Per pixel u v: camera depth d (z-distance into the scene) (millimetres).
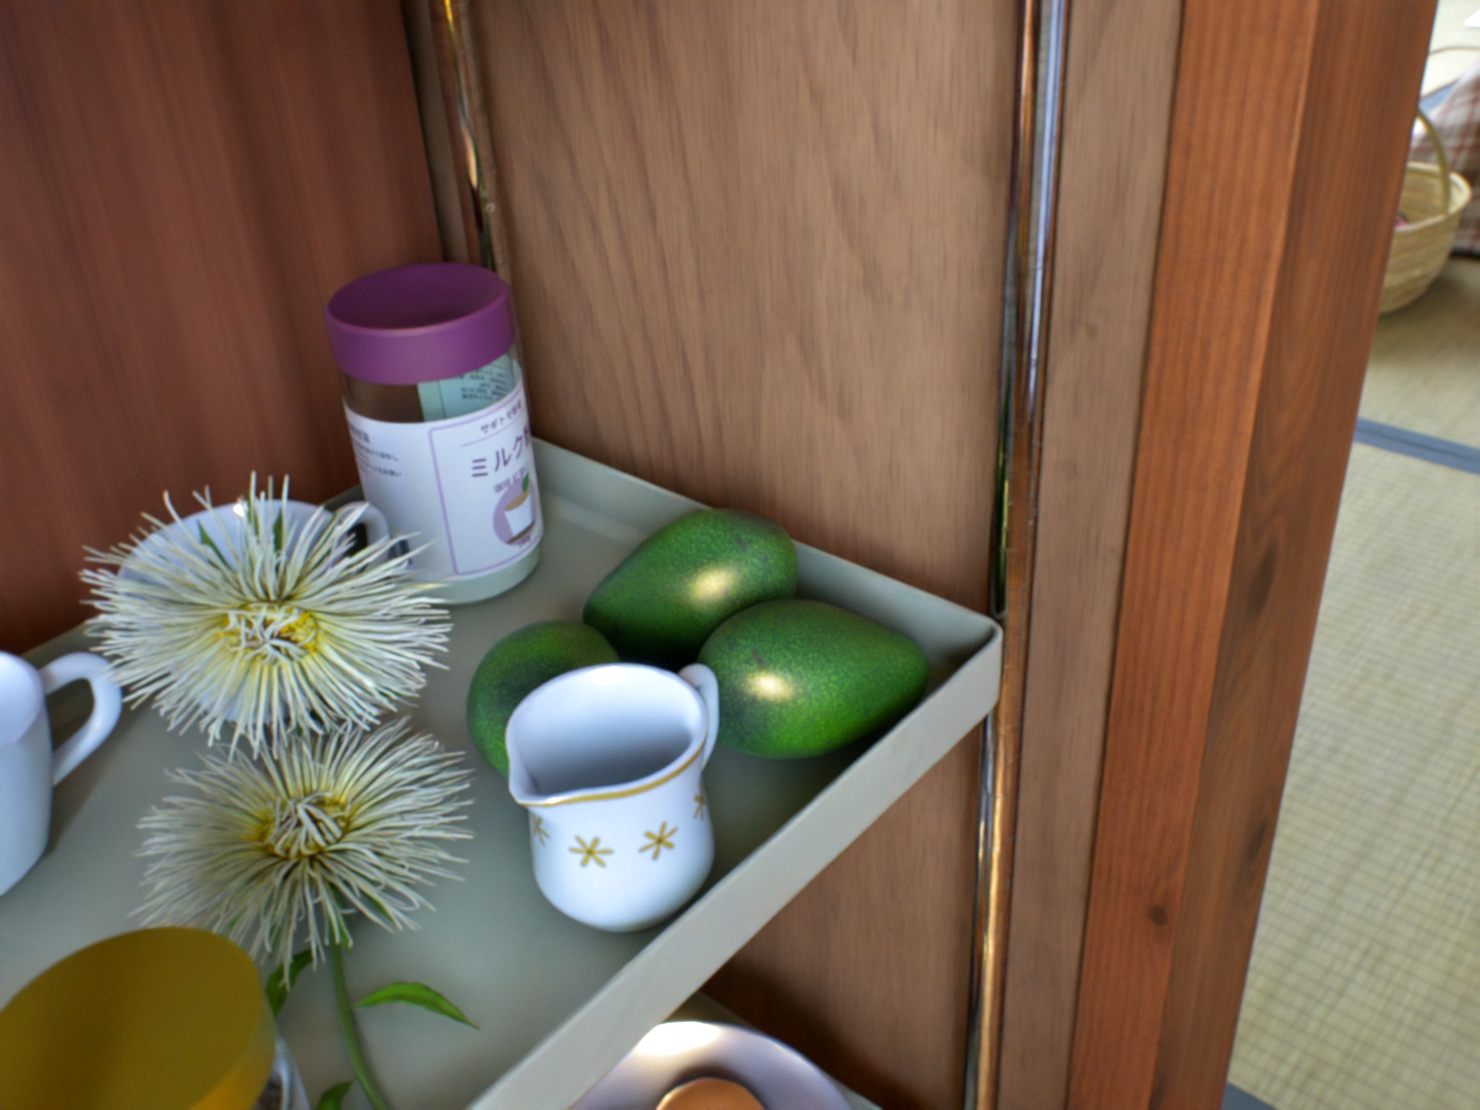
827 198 551
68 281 571
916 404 568
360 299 578
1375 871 1033
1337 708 1186
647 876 437
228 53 593
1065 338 509
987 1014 651
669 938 414
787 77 538
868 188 536
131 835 507
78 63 548
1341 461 564
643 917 444
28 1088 319
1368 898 1012
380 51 647
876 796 488
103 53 554
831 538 634
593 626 561
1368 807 1088
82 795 527
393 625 433
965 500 573
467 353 560
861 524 618
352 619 434
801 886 466
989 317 526
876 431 588
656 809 426
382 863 453
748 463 648
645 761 480
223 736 552
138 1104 314
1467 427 1572
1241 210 440
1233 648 531
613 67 594
